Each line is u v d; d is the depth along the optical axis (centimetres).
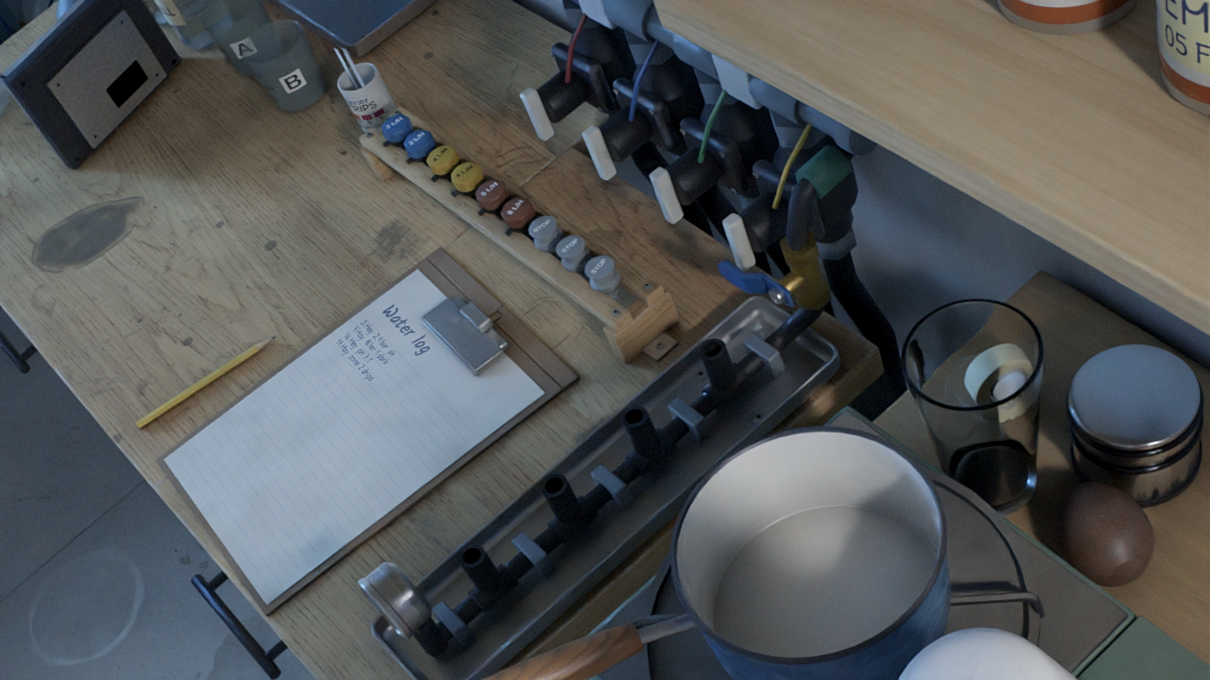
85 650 247.7
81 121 172.7
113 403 152.6
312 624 130.3
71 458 272.2
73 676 245.7
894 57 74.1
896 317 151.5
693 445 126.8
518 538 124.4
